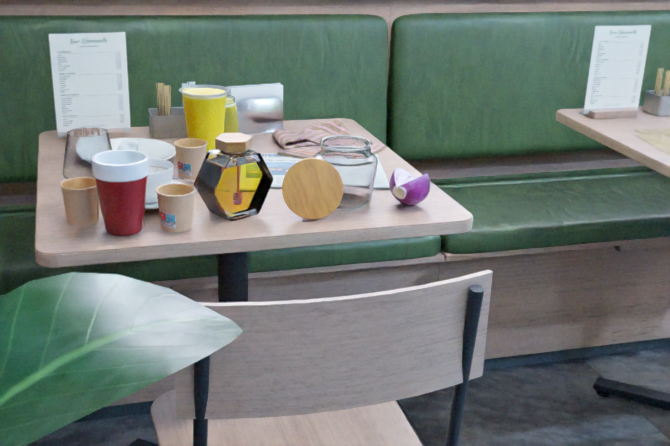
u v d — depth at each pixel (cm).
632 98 218.3
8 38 221.1
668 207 244.2
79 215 138.1
